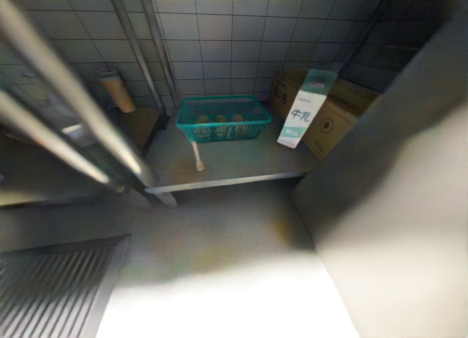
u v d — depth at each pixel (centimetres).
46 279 32.7
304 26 53.2
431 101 12.2
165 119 71.6
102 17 44.2
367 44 57.3
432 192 12.6
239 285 33.0
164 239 40.0
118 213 45.4
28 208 46.3
